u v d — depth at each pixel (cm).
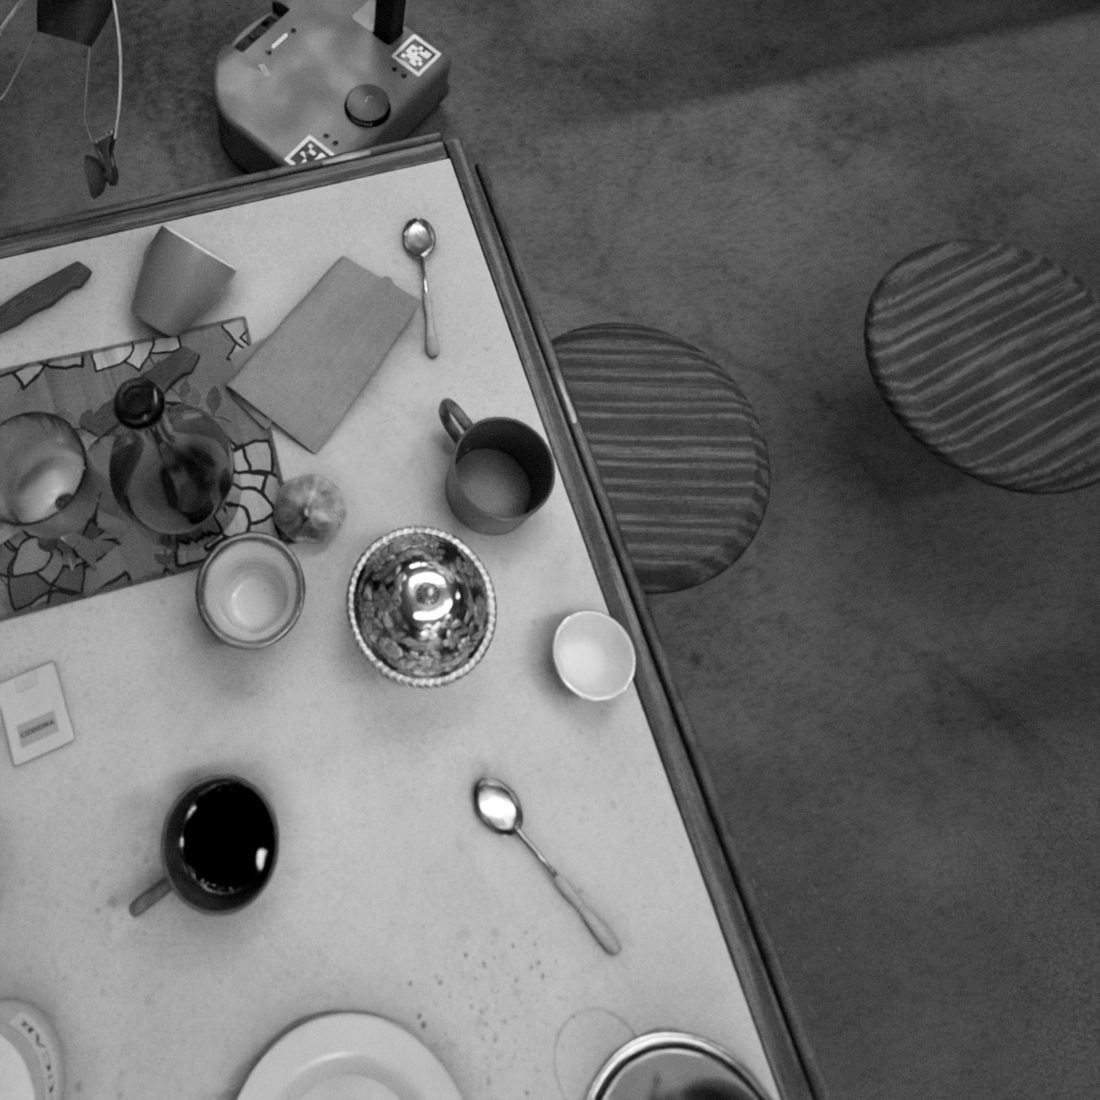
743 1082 75.9
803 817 149.0
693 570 120.9
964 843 147.6
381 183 109.0
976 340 132.2
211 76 203.5
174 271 97.0
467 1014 79.0
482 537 93.6
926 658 157.6
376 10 182.0
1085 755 152.1
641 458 126.3
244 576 91.3
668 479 125.2
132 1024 79.0
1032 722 153.9
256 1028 78.8
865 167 193.1
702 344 178.8
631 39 206.0
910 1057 137.6
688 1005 79.1
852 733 153.4
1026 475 125.2
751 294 182.6
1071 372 130.3
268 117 180.8
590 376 130.6
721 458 126.1
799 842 147.7
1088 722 153.9
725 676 156.7
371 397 99.2
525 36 206.6
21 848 83.9
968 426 127.4
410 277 104.4
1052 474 125.1
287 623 82.3
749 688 156.0
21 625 90.9
